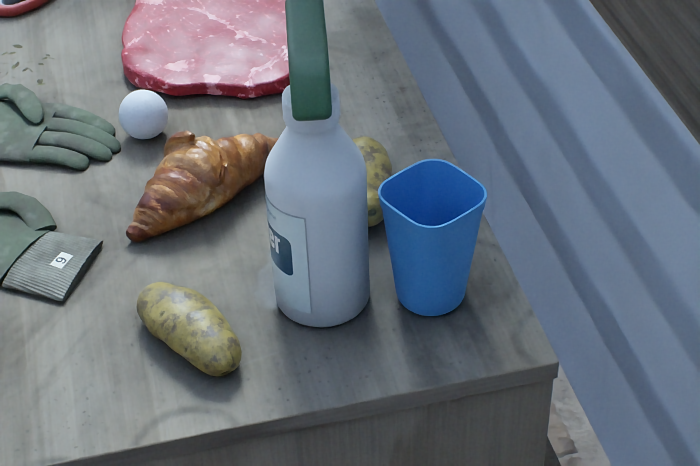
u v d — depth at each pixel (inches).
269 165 33.17
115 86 45.62
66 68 46.71
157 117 42.12
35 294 37.37
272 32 46.44
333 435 34.69
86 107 44.74
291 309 35.59
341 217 33.11
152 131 42.29
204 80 44.40
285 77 44.36
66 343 35.97
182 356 34.64
